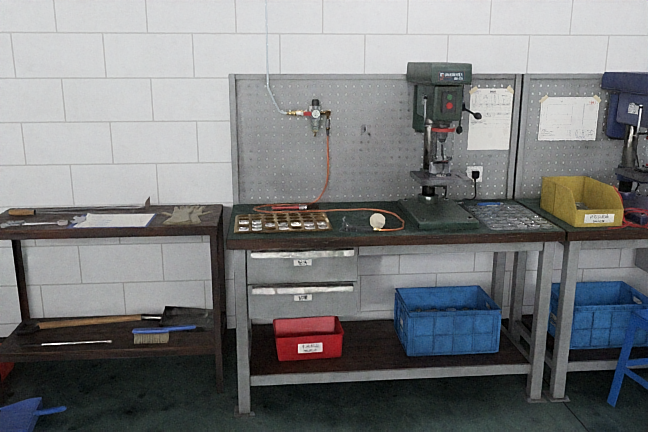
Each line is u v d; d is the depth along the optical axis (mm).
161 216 2841
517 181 3167
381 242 2561
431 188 2929
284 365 2803
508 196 3183
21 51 2843
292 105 2981
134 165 3017
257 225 2635
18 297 3126
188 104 2969
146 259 3138
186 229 2684
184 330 2963
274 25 2916
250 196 3072
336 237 2539
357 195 3121
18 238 2627
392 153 3084
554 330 3067
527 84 3048
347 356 2887
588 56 3088
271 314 2616
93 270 3127
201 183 3068
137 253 3126
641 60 3118
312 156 3051
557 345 2800
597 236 2643
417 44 2998
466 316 2853
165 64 2914
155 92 2941
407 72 2964
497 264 3226
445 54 3022
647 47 3104
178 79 2936
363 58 2991
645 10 3058
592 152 3178
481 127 3092
